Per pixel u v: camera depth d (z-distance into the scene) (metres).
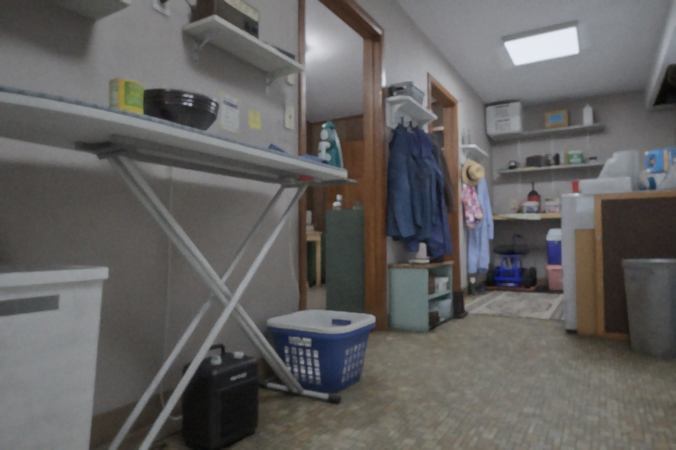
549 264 5.439
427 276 3.004
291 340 1.855
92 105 0.907
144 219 1.480
